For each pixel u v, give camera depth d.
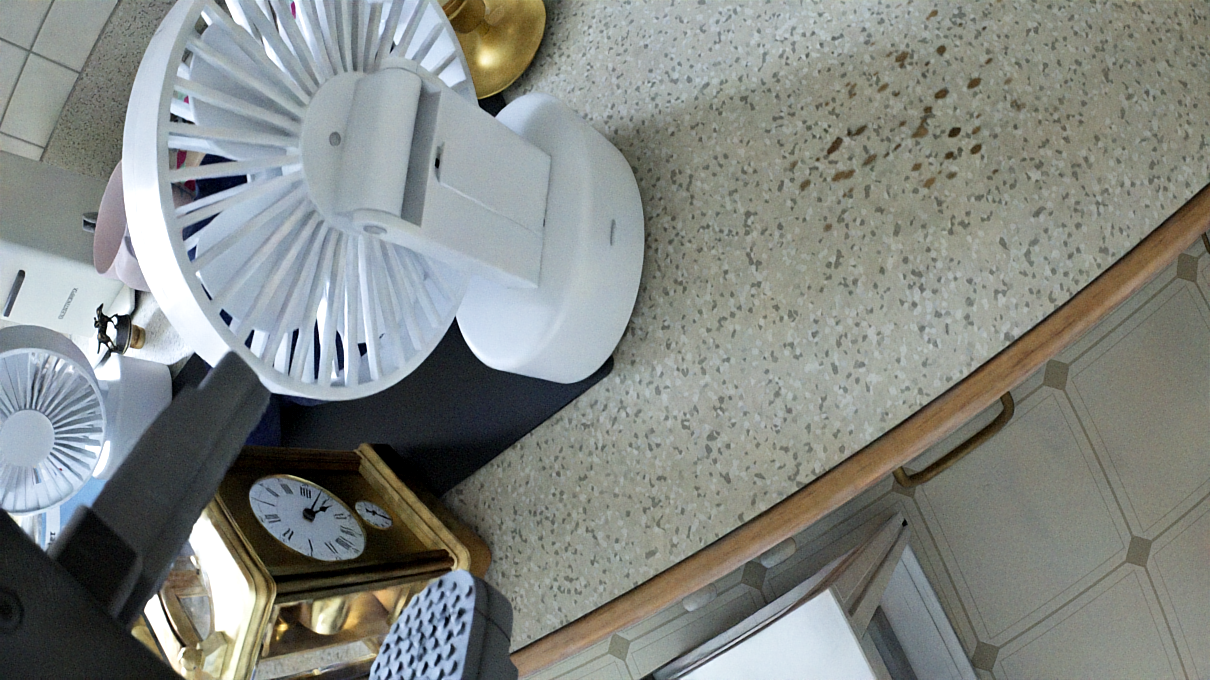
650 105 0.314
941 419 0.237
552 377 0.289
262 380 0.183
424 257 0.237
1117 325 0.930
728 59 0.299
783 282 0.273
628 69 0.323
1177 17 0.205
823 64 0.277
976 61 0.246
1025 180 0.233
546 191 0.264
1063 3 0.230
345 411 0.376
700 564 0.272
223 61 0.159
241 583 0.198
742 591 1.163
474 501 0.327
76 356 0.389
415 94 0.198
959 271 0.241
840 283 0.262
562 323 0.258
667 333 0.293
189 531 0.082
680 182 0.301
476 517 0.326
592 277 0.263
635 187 0.300
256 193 0.172
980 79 0.244
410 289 0.245
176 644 0.216
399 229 0.195
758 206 0.283
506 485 0.320
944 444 1.044
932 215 0.249
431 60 0.256
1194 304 0.866
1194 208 0.198
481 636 0.118
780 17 0.290
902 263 0.252
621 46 0.327
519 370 0.269
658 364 0.293
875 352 0.252
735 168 0.290
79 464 0.415
